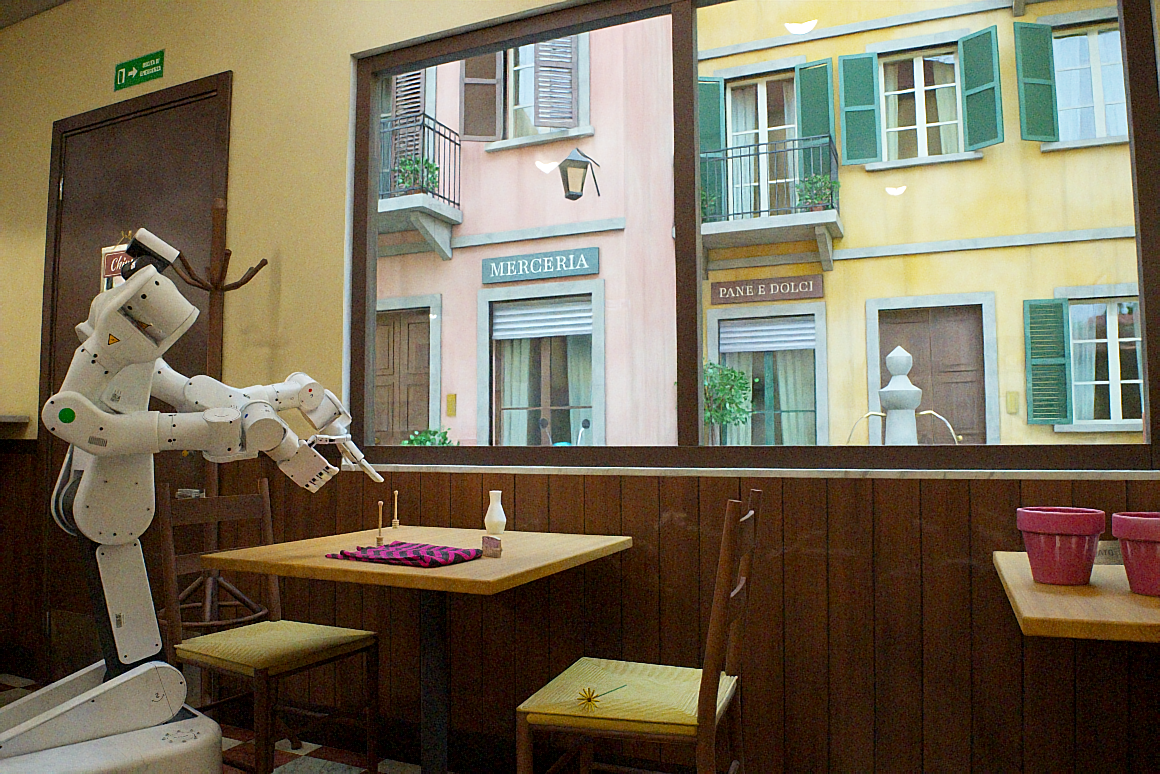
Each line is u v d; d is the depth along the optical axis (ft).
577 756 7.453
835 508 6.655
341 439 6.129
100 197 10.632
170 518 7.093
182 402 6.657
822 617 6.651
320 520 8.807
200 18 10.041
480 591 4.944
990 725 6.091
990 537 6.172
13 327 11.283
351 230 8.983
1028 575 4.885
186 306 5.436
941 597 6.293
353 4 9.021
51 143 11.082
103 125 10.683
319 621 8.746
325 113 9.091
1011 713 6.037
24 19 11.646
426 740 6.360
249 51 9.645
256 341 9.322
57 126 11.046
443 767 6.379
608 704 5.441
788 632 6.755
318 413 7.434
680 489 7.196
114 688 5.472
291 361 9.089
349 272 8.938
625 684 5.858
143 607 5.768
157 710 5.672
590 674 6.154
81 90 10.954
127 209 10.388
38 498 10.764
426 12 8.601
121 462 5.549
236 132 9.649
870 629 6.491
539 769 7.601
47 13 11.422
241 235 9.513
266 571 5.645
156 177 10.191
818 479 6.725
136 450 5.286
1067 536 4.475
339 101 9.018
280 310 9.197
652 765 7.160
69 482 5.825
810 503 6.738
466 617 8.008
